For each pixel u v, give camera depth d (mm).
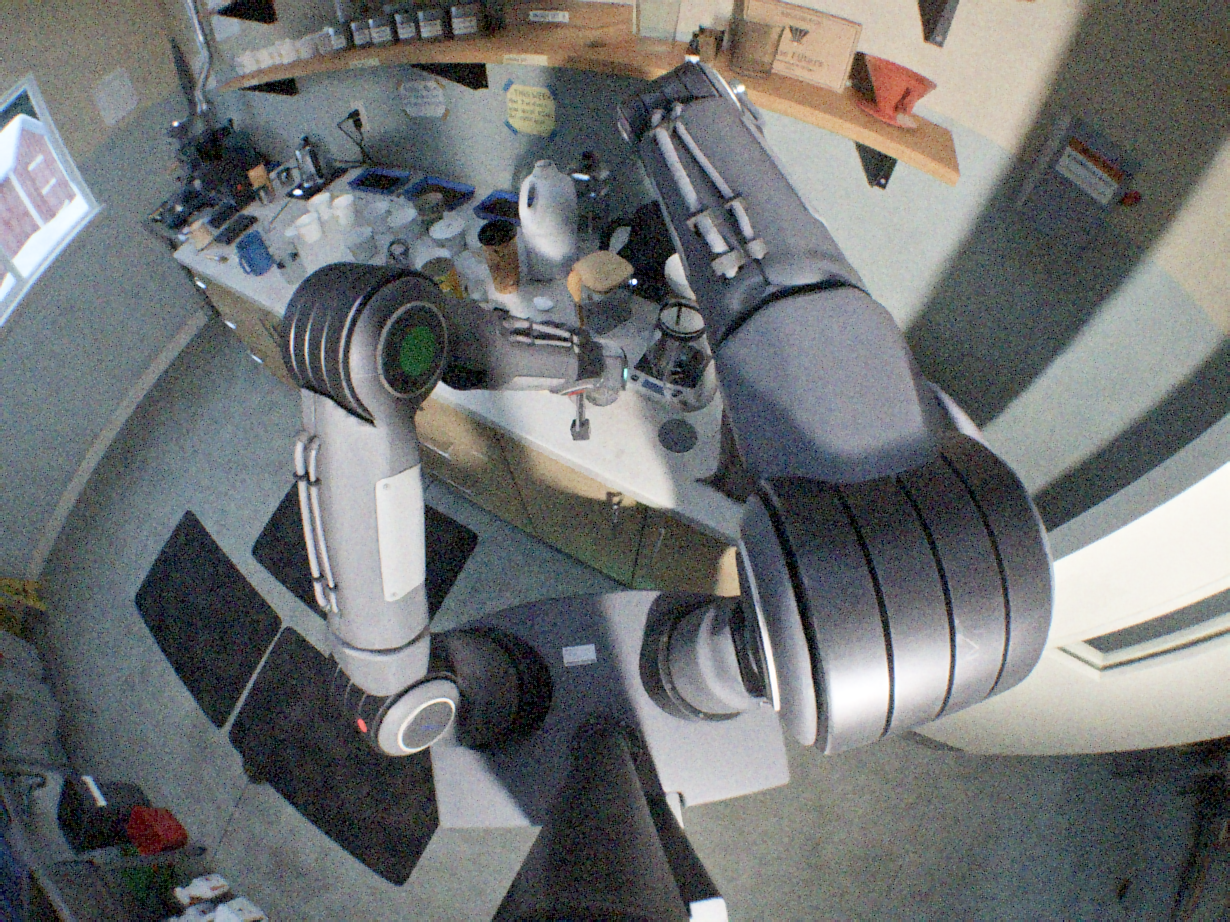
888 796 1251
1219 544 181
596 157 1032
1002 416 1035
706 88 228
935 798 1231
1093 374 769
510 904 72
